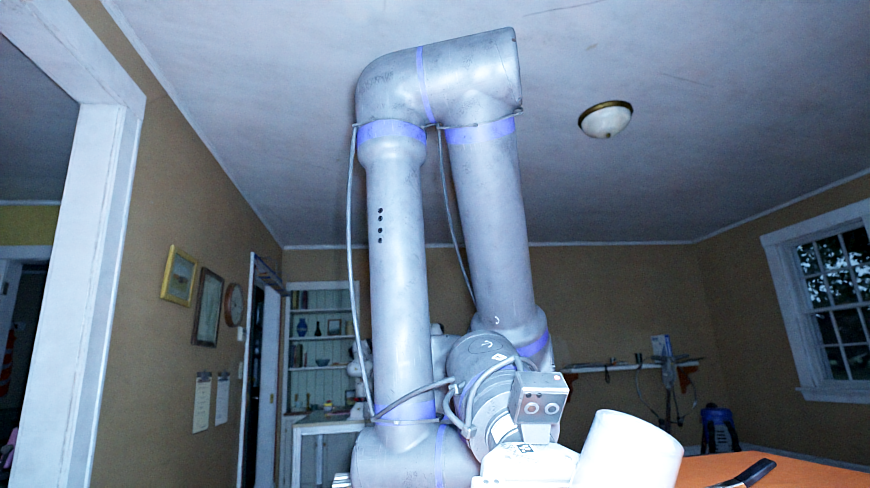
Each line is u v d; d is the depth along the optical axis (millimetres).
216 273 2602
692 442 4589
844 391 3523
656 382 4719
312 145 2620
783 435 4127
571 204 3847
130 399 1652
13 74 1885
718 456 1094
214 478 2510
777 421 4189
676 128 2650
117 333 1575
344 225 4070
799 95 2369
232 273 2903
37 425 1288
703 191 3707
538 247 4974
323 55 1884
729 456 1087
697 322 4983
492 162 683
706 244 5059
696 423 4652
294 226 4022
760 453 1099
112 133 1568
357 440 582
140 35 1716
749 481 639
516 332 820
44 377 1326
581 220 4303
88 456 1369
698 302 5055
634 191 3624
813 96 2385
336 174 3019
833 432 3672
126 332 1633
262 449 3935
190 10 1614
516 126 2533
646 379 4713
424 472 535
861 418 3456
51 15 1229
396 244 612
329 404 3840
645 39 1891
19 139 2379
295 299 4578
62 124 2267
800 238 3948
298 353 4423
